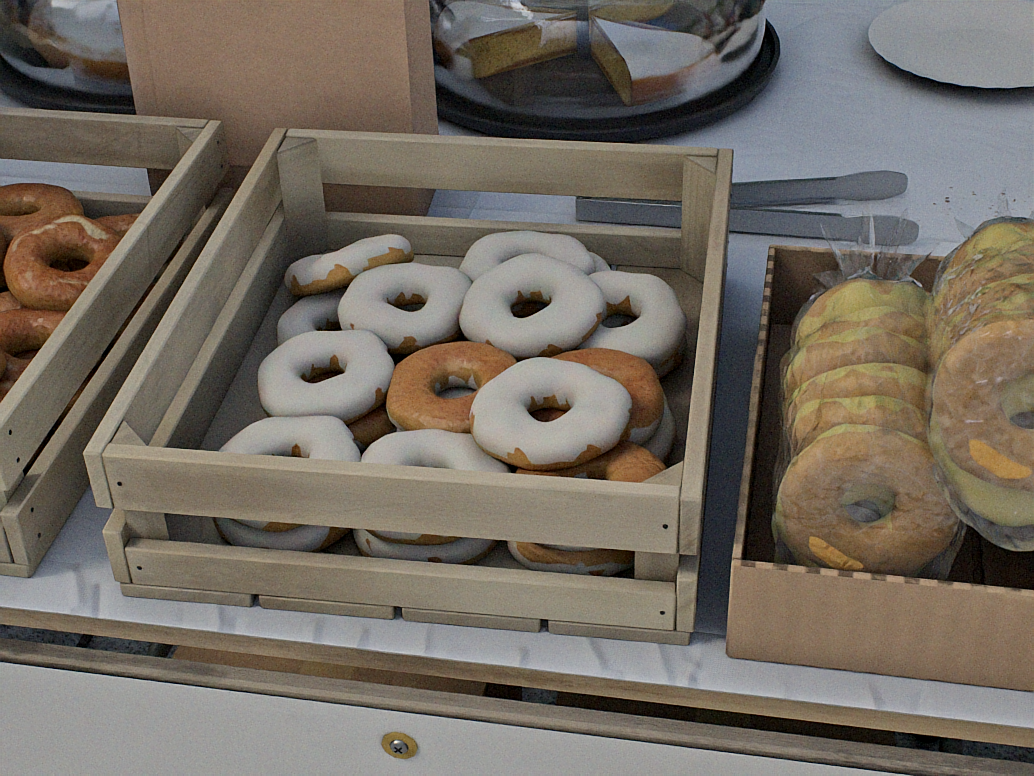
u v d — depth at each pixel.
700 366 0.758
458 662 0.740
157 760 0.801
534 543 0.751
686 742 0.724
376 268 0.910
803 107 1.168
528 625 0.741
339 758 0.773
